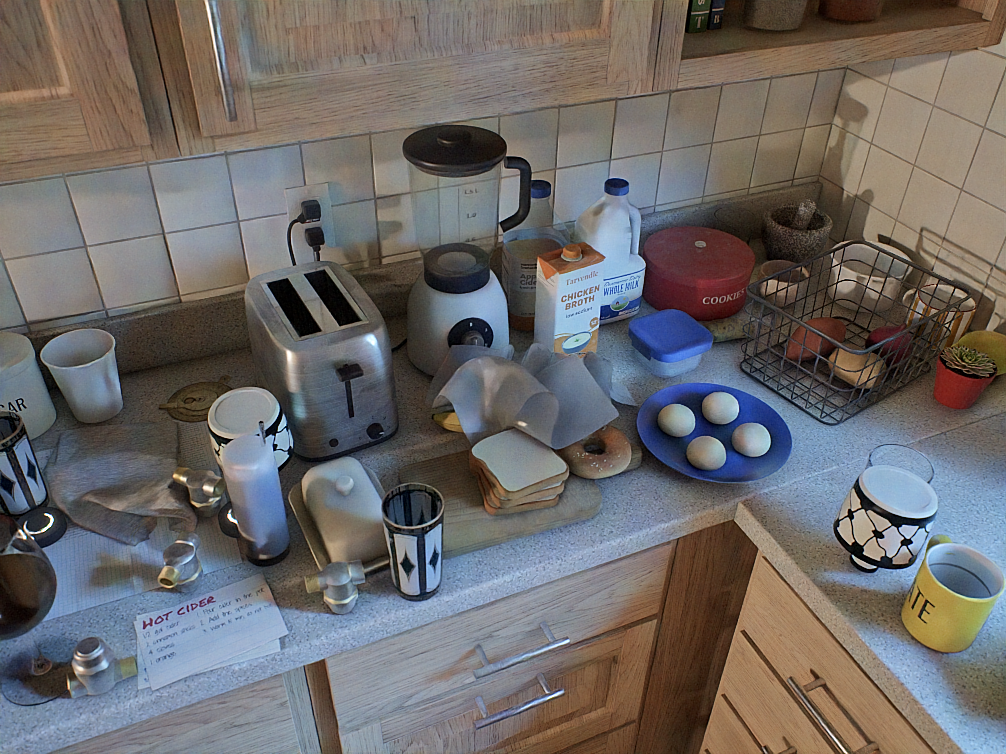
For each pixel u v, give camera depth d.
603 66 1.065
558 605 1.167
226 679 0.955
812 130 1.702
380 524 1.052
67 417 1.287
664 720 1.553
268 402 1.118
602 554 1.114
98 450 1.217
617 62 1.069
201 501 1.104
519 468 1.135
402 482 1.166
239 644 0.974
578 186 1.550
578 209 1.579
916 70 1.501
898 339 1.386
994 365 1.313
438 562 1.005
